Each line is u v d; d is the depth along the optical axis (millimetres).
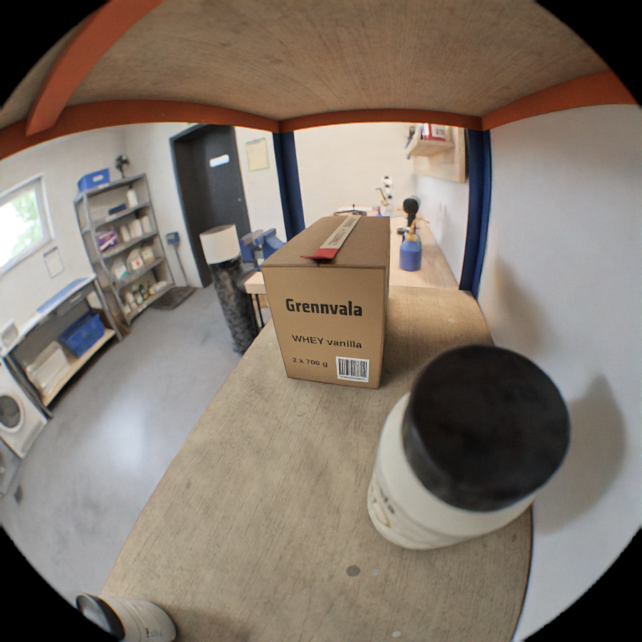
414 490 98
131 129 1920
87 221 1818
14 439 603
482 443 84
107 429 1211
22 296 1139
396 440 126
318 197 2098
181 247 2838
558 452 64
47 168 1042
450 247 775
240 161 2041
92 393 1505
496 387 108
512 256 312
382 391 326
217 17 54
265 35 95
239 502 205
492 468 73
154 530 154
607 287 103
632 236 60
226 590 110
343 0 53
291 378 364
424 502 92
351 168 1869
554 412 83
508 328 328
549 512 105
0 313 822
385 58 146
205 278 3062
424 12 53
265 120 379
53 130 59
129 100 120
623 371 75
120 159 1930
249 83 194
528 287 264
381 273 235
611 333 97
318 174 1971
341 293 260
